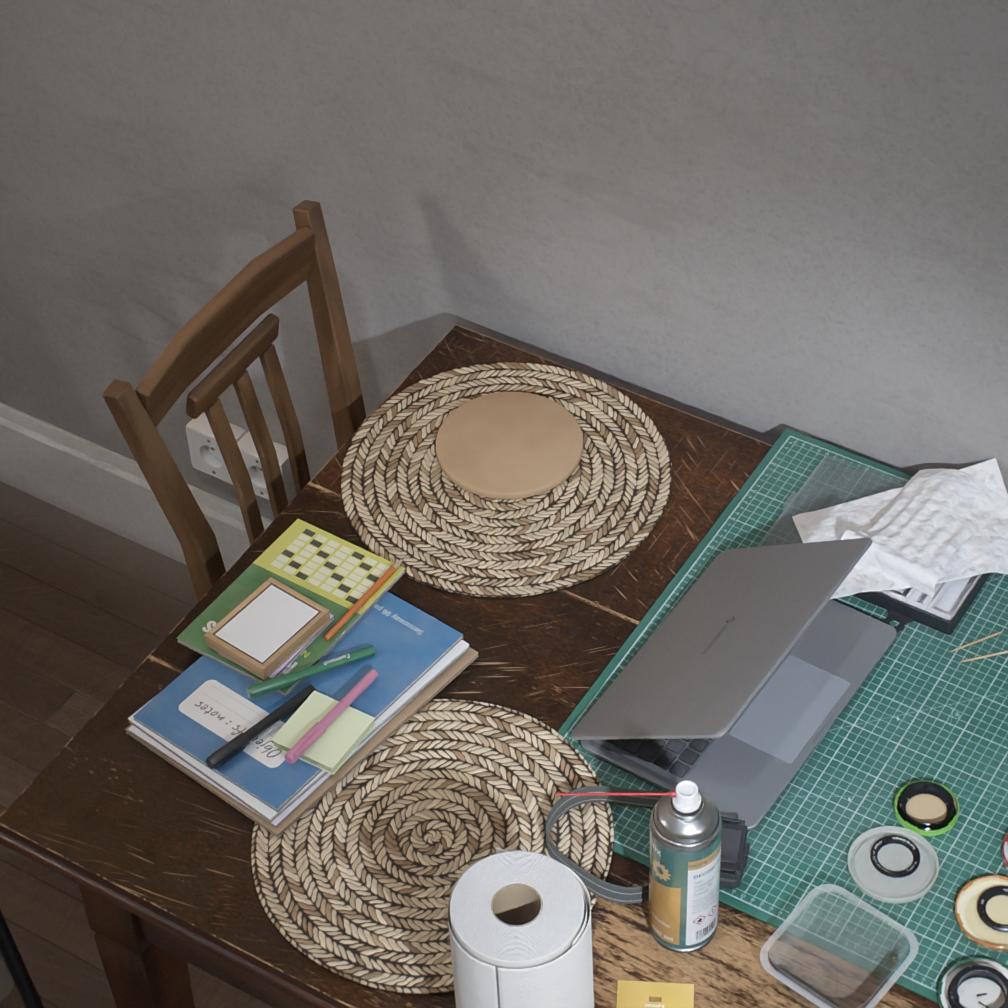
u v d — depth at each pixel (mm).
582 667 2553
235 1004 3156
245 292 2714
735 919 2323
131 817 2432
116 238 3297
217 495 3571
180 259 3250
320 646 2545
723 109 2565
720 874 2317
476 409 2815
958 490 2658
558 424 2793
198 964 2469
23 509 3809
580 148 2715
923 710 2493
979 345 2583
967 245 2504
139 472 3631
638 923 2324
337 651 2546
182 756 2461
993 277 2513
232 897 2360
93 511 3760
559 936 2047
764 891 2342
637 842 2387
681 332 2817
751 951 2297
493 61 2701
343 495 2737
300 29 2837
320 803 2430
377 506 2724
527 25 2639
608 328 2880
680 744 2457
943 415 2676
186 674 2535
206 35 2933
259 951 2315
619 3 2548
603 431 2797
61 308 3478
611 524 2692
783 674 2518
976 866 2354
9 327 3584
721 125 2580
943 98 2401
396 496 2734
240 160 3049
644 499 2718
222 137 3039
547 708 2515
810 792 2424
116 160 3187
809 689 2503
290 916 2334
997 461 2677
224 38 2919
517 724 2492
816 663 2527
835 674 2516
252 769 2437
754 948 2300
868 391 2715
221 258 3200
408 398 2847
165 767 2476
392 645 2548
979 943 2284
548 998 2075
